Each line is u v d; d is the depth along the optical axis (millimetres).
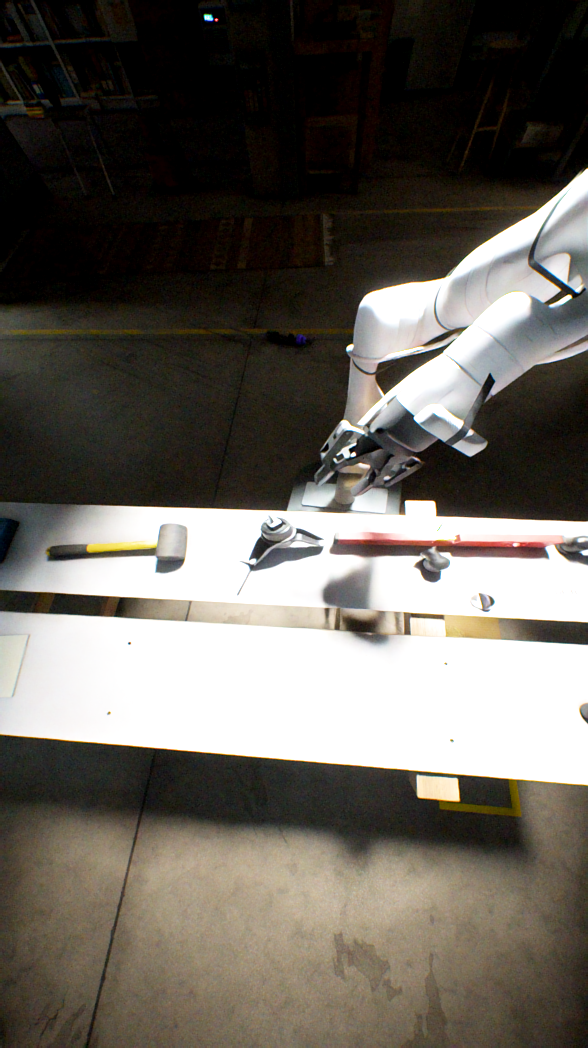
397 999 819
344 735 447
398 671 477
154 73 3050
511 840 933
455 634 1161
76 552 553
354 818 969
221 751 446
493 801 971
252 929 882
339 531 519
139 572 559
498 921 867
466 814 961
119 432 1632
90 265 2269
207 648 503
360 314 371
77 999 844
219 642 505
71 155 3064
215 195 2615
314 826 966
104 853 962
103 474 1530
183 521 596
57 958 876
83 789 1029
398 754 436
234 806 994
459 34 2925
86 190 2756
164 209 2558
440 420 214
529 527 560
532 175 2515
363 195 2506
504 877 902
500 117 2314
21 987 857
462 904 884
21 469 1564
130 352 1878
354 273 2095
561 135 2387
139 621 524
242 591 537
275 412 1640
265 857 942
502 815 956
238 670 488
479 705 455
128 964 866
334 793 996
